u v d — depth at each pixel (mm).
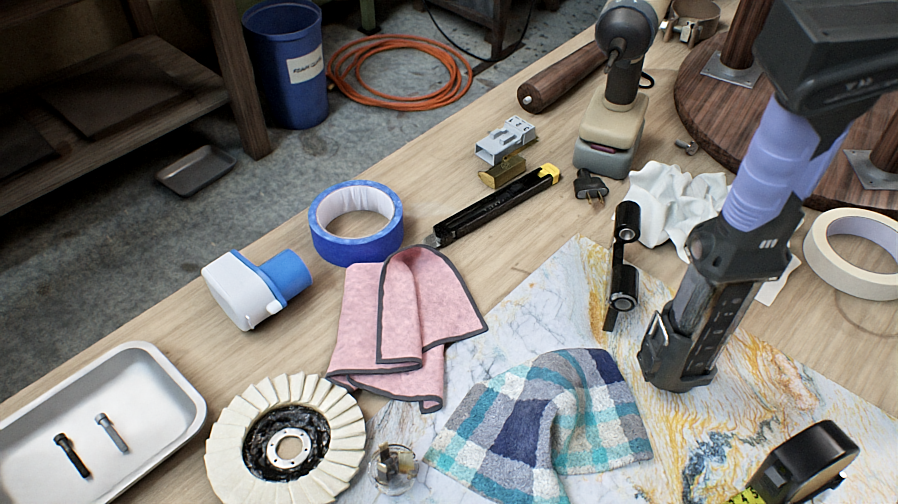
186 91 1948
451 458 521
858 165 738
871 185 714
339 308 631
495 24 2408
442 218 715
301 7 2107
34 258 1816
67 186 2021
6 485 509
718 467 520
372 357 571
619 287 565
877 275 626
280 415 545
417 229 704
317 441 532
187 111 1917
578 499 502
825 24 303
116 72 2018
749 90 844
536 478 485
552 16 2752
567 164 778
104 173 2063
